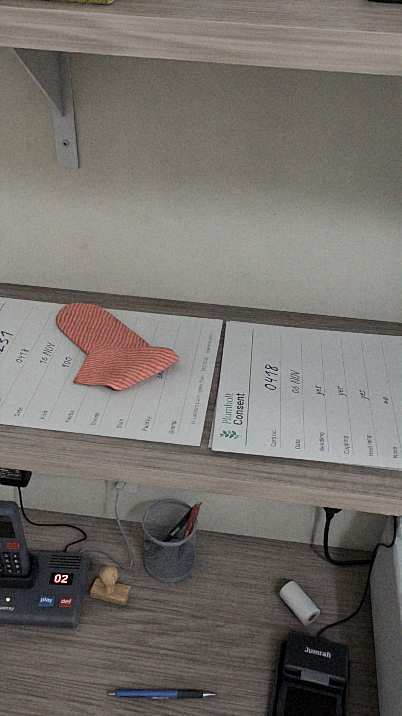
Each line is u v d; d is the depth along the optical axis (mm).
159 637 971
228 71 666
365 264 778
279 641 972
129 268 821
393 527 934
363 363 752
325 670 883
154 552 1061
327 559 1048
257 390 709
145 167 738
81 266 828
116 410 681
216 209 759
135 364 716
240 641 970
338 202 735
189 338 779
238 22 383
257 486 618
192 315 817
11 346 756
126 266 820
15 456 634
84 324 786
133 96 693
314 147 702
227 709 897
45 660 939
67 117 712
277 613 1006
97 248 810
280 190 735
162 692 901
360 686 927
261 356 754
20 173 762
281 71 660
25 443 643
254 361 747
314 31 379
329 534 1084
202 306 832
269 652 959
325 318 821
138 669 934
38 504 1131
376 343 781
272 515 1073
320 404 697
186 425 667
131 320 803
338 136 692
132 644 961
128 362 722
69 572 1018
